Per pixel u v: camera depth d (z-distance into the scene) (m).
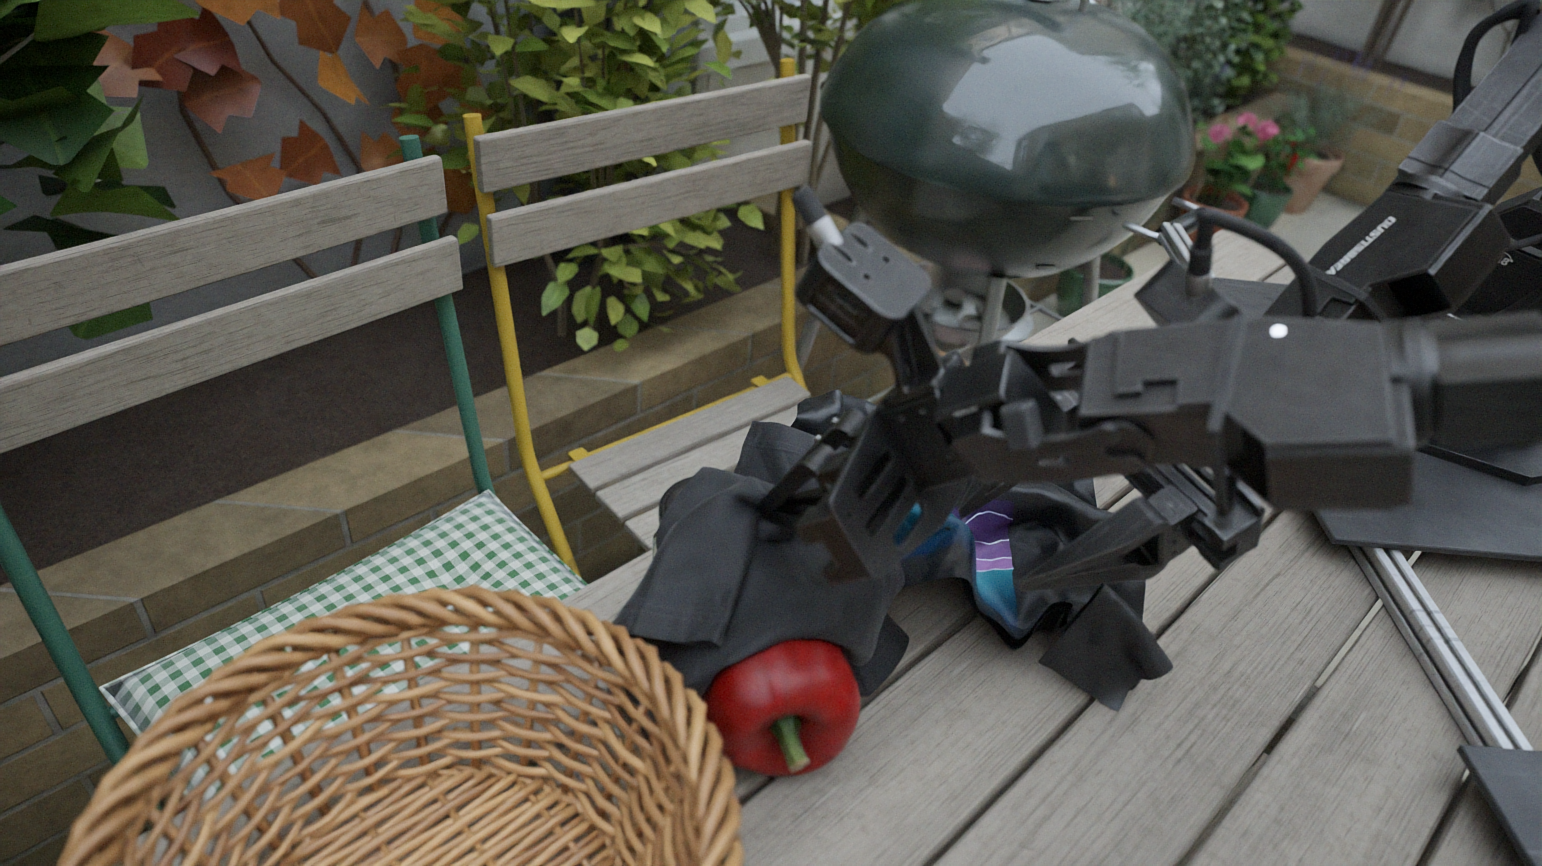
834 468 0.475
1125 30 1.181
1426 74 3.317
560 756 0.504
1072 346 0.431
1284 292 0.571
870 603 0.550
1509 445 0.790
